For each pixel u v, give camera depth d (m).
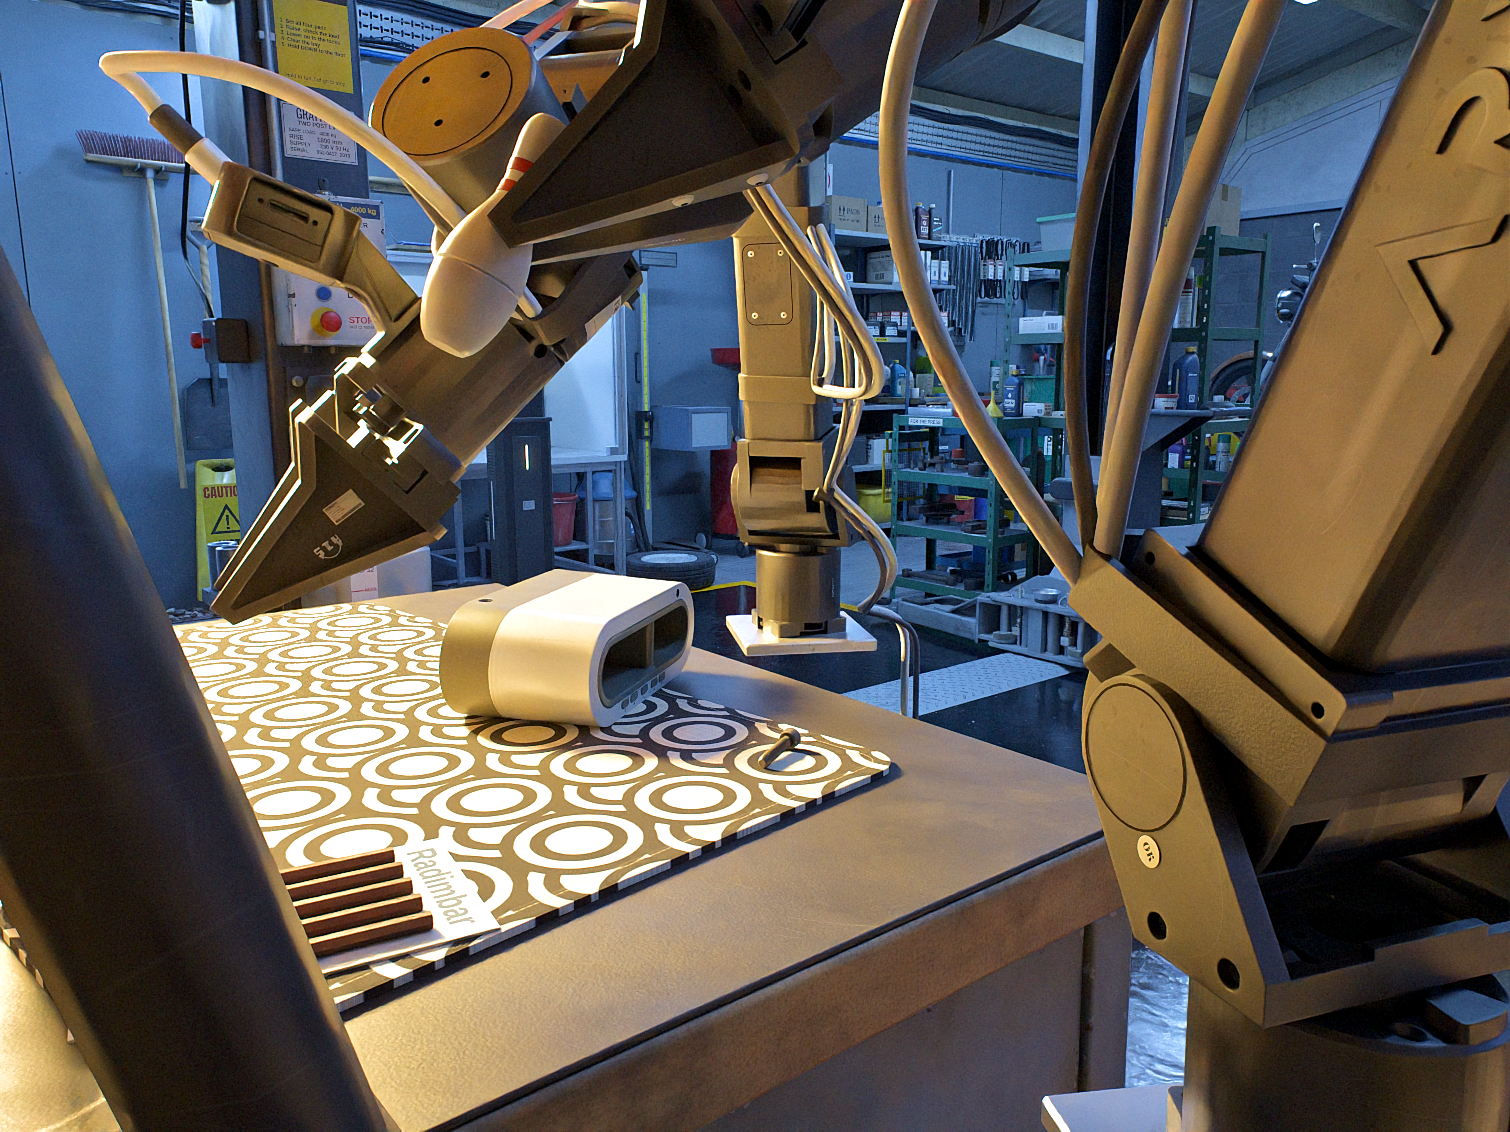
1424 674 0.212
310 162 2.222
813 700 0.664
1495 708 0.220
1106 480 0.245
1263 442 0.222
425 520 0.393
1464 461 0.187
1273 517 0.221
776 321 0.718
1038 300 8.635
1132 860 0.245
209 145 0.394
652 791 0.512
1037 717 3.548
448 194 0.380
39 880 0.101
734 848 0.461
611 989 0.358
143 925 0.105
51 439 0.098
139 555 0.109
